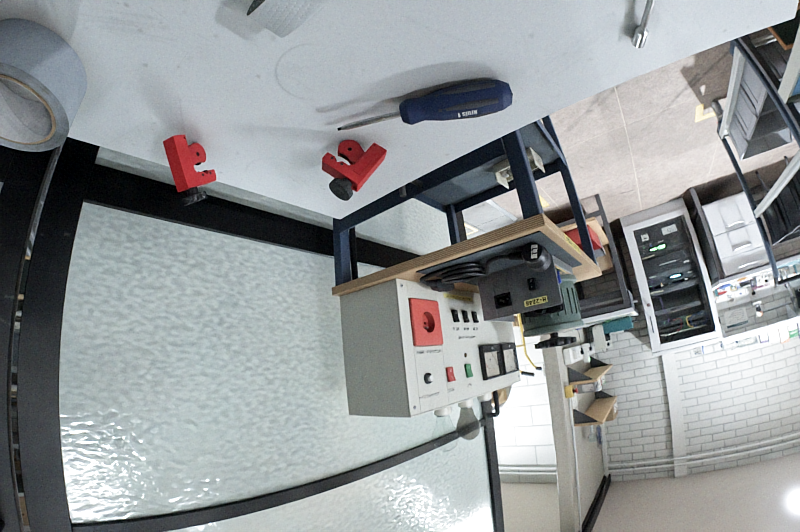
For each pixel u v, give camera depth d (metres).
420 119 0.282
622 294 1.965
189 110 0.254
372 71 0.253
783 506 1.074
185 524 0.377
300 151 0.343
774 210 0.928
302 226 0.755
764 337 1.865
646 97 1.224
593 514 1.969
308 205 0.460
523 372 2.385
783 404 1.728
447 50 0.239
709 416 2.169
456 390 0.628
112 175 0.444
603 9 0.195
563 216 2.521
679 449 2.238
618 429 2.693
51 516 0.232
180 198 0.541
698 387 2.299
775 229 0.961
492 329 0.814
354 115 0.302
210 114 0.265
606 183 2.025
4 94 0.148
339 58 0.235
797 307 1.800
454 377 0.624
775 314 1.938
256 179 0.379
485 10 0.203
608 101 1.265
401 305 0.574
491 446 1.109
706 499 1.641
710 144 1.565
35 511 0.217
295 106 0.278
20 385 0.265
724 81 1.059
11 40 0.107
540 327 0.709
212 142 0.302
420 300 0.609
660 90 1.172
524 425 3.317
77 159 0.395
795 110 0.537
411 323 0.581
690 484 1.961
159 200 0.507
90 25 0.145
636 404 2.640
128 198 0.462
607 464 2.639
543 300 0.541
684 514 1.594
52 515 0.234
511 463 3.303
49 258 0.340
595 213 2.168
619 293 2.010
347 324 0.644
